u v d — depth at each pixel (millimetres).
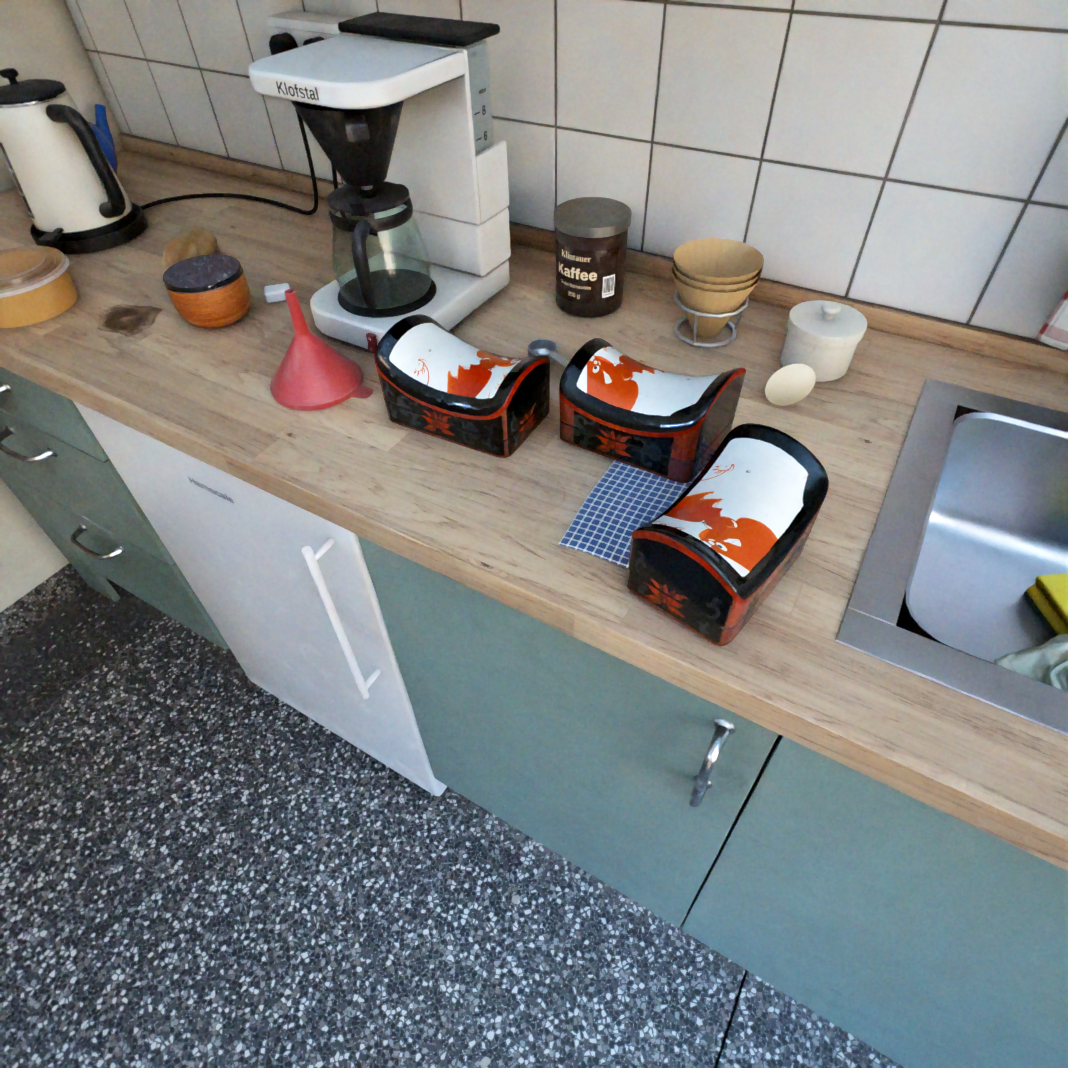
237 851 1341
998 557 859
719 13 790
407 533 676
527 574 636
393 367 745
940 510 888
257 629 1249
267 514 881
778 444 599
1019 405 794
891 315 896
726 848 811
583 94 927
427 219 937
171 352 920
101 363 904
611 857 1046
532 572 637
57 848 1354
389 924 1246
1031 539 851
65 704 1576
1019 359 852
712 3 788
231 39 1172
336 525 796
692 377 704
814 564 636
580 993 1167
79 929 1253
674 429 669
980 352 870
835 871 710
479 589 665
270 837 1358
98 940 1240
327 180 1267
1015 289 813
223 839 1358
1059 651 720
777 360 874
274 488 760
